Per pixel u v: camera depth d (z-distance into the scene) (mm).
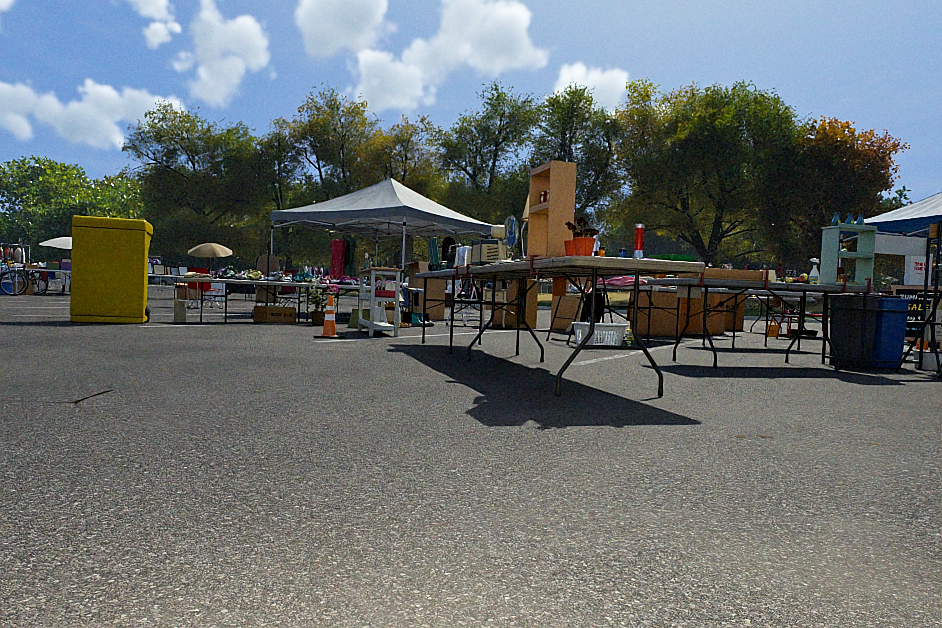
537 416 3040
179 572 1238
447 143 49941
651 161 40618
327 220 16523
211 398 3166
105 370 4007
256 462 2040
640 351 7420
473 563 1336
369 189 15572
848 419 3316
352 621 1081
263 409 2935
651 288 8631
